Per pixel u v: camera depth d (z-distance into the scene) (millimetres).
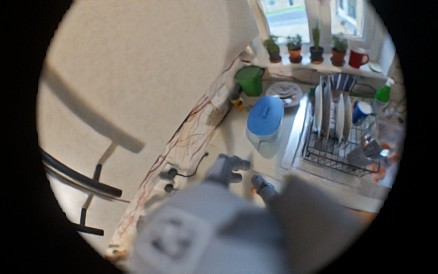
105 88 67
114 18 51
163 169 443
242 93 815
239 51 205
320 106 233
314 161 327
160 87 113
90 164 57
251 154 495
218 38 158
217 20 146
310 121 413
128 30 67
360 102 228
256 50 613
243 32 202
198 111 554
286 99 565
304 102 502
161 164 441
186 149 541
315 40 341
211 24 140
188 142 543
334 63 335
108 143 75
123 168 89
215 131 683
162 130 125
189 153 560
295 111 507
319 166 302
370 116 227
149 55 94
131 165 97
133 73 86
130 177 96
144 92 100
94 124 62
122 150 88
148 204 390
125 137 91
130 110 92
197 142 589
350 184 178
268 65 624
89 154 57
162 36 97
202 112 575
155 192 423
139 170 105
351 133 274
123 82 81
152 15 79
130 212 305
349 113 203
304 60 480
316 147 354
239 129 625
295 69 534
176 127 140
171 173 454
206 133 628
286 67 565
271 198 82
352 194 149
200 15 122
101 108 67
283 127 494
